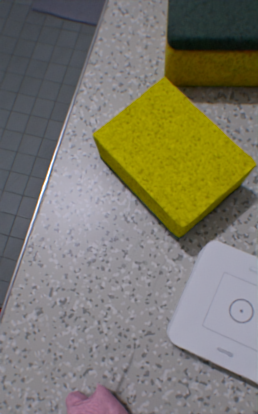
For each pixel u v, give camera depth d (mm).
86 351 147
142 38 175
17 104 1201
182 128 138
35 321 151
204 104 166
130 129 140
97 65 174
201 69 154
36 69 1223
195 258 152
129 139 139
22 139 1174
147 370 144
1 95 1212
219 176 133
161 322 148
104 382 144
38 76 1217
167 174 136
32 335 150
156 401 142
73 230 158
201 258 136
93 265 154
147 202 147
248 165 134
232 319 131
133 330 148
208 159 135
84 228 158
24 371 147
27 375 147
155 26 176
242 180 142
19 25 1264
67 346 148
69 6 1255
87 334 149
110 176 162
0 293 1076
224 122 164
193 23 138
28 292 154
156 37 175
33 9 1263
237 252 136
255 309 131
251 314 131
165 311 149
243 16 137
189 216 131
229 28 137
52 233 158
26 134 1177
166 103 142
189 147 137
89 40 1233
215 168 134
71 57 1224
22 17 1270
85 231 158
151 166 136
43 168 1148
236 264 135
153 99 142
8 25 1267
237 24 137
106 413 129
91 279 153
